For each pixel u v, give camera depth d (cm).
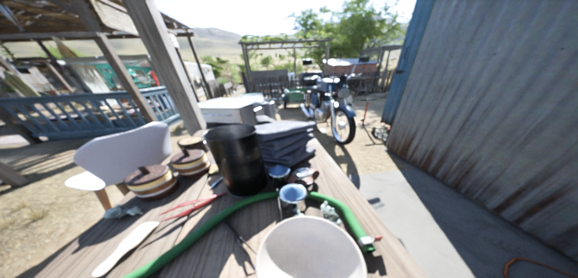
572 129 69.8
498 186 96.4
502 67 87.1
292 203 29.8
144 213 34.4
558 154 73.7
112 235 29.9
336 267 21.9
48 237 101.4
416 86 138.8
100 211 119.6
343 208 31.4
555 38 70.8
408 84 145.4
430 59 123.5
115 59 212.4
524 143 83.9
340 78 182.3
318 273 22.1
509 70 85.2
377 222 29.7
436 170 131.7
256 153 33.0
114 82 618.9
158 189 37.1
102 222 32.7
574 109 68.3
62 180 160.5
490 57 91.5
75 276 23.8
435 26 115.9
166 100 322.0
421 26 182.0
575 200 71.3
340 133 242.2
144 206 36.3
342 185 39.6
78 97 234.5
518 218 90.4
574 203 71.7
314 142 64.3
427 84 129.7
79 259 26.1
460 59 105.7
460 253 81.2
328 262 22.9
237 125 36.6
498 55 87.9
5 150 243.9
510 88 85.2
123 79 225.5
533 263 75.7
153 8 61.3
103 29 348.4
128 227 31.3
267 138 39.2
